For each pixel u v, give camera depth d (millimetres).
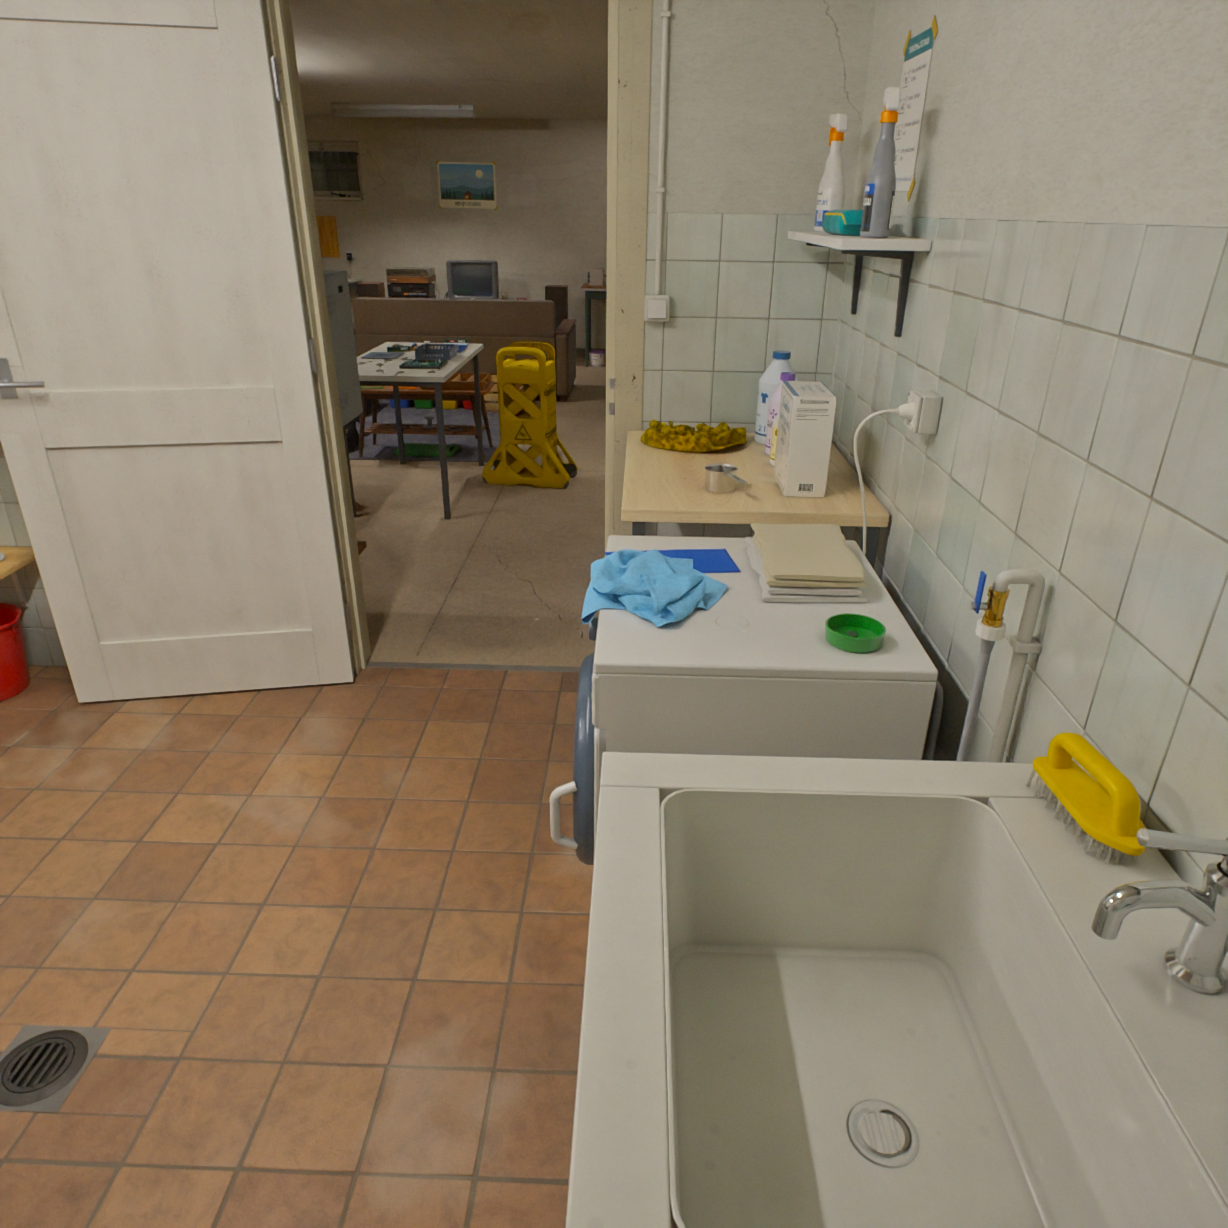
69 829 2284
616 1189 590
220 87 2215
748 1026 984
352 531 2950
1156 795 934
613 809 963
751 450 2407
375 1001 1801
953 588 1545
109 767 2535
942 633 1595
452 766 2559
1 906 2031
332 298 2904
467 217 8929
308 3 3746
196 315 2427
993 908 952
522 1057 1686
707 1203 808
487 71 5570
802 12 2182
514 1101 1604
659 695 1400
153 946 1928
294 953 1915
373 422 5854
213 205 2322
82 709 2823
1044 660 1196
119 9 2104
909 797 993
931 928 1062
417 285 8605
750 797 999
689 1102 899
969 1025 987
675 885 1040
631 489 2059
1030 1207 808
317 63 5342
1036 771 993
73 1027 1736
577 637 3335
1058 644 1157
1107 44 1069
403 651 3214
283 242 2379
